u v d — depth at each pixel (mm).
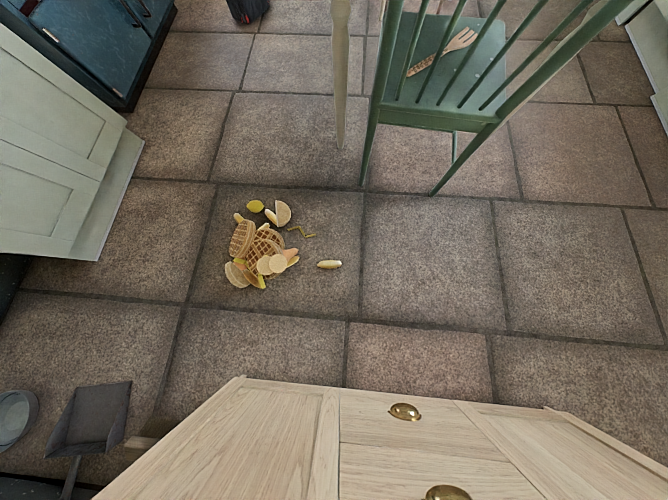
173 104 1212
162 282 920
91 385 810
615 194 979
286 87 1225
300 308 874
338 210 994
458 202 989
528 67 1216
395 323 850
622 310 837
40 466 746
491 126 601
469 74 618
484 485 394
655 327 817
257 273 839
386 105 598
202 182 1062
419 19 388
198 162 1093
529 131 1091
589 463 481
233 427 503
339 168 1060
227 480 371
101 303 902
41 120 719
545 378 779
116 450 754
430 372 796
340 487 367
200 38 1368
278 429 509
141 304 897
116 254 964
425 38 666
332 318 862
